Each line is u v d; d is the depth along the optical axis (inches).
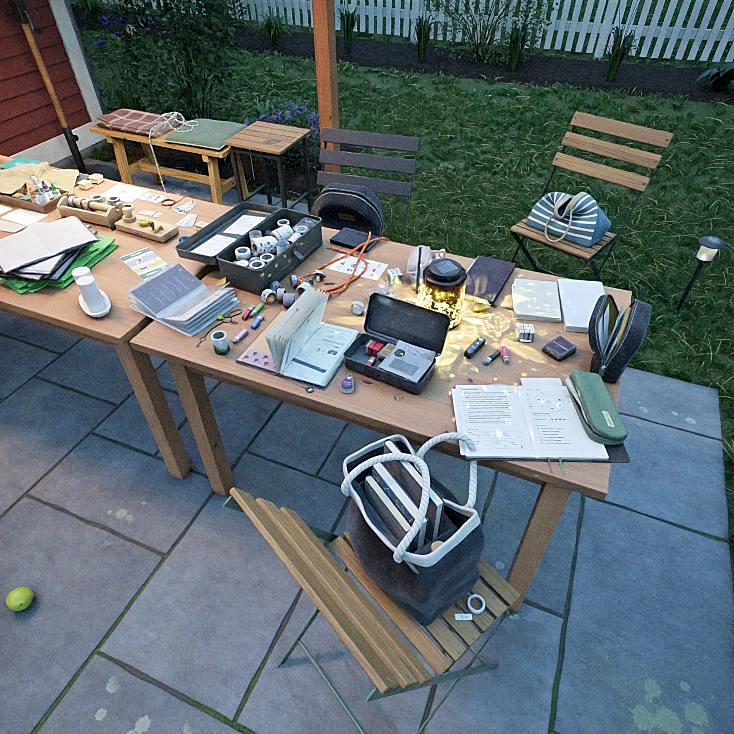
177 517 73.53
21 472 79.13
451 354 53.85
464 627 45.75
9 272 59.97
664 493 76.18
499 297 60.88
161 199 78.49
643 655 60.88
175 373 59.71
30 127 144.74
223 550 69.96
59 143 152.98
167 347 54.74
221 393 90.59
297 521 43.45
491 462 45.10
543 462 44.14
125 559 69.21
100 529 72.33
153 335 56.13
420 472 46.74
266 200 142.24
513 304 59.73
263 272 59.38
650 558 69.14
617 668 59.91
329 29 114.08
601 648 61.36
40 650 61.54
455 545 40.27
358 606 38.19
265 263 60.38
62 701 57.91
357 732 55.55
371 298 53.29
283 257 62.04
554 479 43.37
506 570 67.91
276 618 63.70
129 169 137.95
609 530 71.95
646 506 74.64
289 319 51.15
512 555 69.36
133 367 62.48
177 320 55.64
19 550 70.27
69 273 62.98
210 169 125.62
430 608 43.96
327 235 71.15
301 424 85.50
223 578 67.24
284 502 75.12
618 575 67.50
